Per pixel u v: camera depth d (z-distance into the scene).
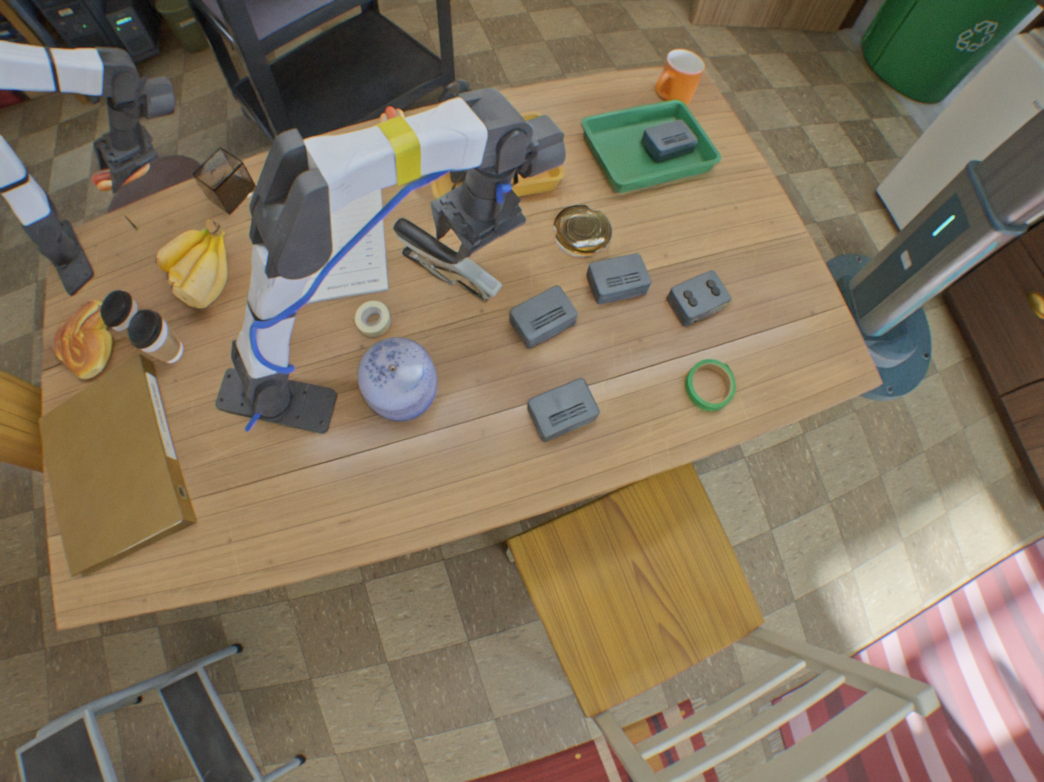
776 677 0.789
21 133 2.012
